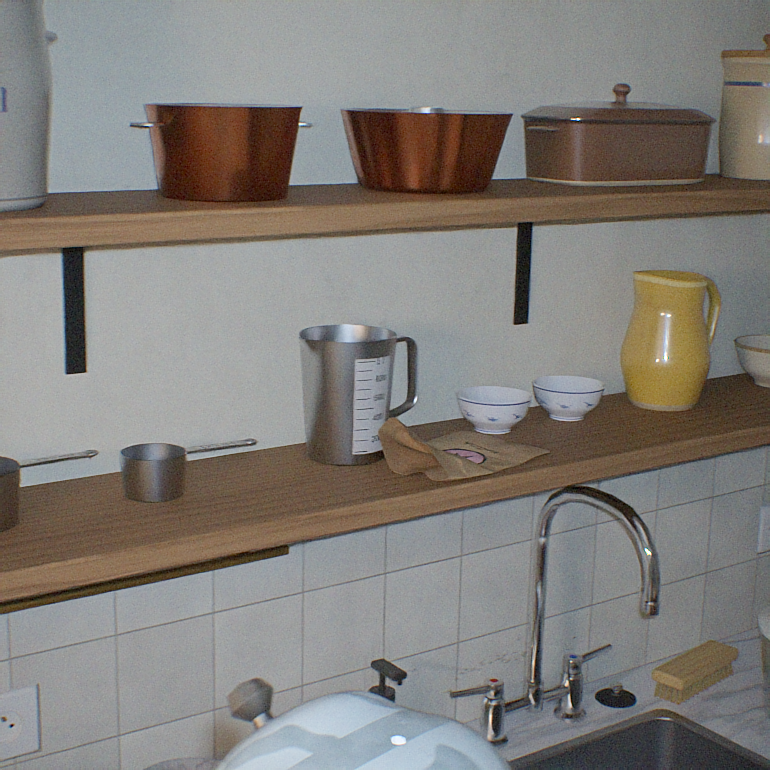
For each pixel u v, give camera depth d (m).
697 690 2.051
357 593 1.783
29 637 1.518
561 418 1.825
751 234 2.115
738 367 2.158
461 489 1.523
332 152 1.636
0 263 1.422
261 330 1.626
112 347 1.516
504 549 1.924
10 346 1.446
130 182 1.490
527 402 1.735
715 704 2.020
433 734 0.585
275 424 1.664
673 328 1.859
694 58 1.966
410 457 1.619
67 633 1.545
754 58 1.863
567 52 1.822
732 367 2.149
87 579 1.271
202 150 1.341
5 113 1.192
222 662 1.679
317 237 1.647
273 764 0.560
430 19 1.681
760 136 1.880
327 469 1.571
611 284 1.955
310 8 1.579
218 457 1.611
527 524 1.941
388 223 1.394
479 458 1.622
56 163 1.437
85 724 1.582
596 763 1.911
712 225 2.057
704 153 1.790
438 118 1.467
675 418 1.851
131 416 1.547
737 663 2.167
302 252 1.638
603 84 1.871
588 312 1.939
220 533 1.348
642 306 1.882
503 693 1.872
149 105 1.364
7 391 1.454
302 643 1.746
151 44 1.473
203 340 1.582
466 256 1.788
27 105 1.209
